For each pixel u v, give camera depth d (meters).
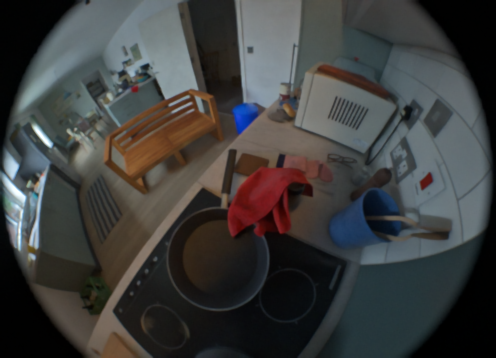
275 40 1.011
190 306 0.239
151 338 0.159
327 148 0.527
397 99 0.307
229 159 0.405
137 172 1.262
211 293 0.258
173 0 0.781
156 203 1.405
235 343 0.181
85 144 2.650
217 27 2.317
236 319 0.222
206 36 2.636
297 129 0.608
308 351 0.148
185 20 1.091
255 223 0.324
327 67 0.365
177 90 2.126
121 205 1.393
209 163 1.706
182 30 1.174
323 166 0.464
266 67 1.321
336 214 0.332
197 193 0.432
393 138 0.323
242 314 0.230
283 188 0.291
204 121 1.704
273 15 0.783
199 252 0.320
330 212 0.372
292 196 0.314
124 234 1.172
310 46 0.580
